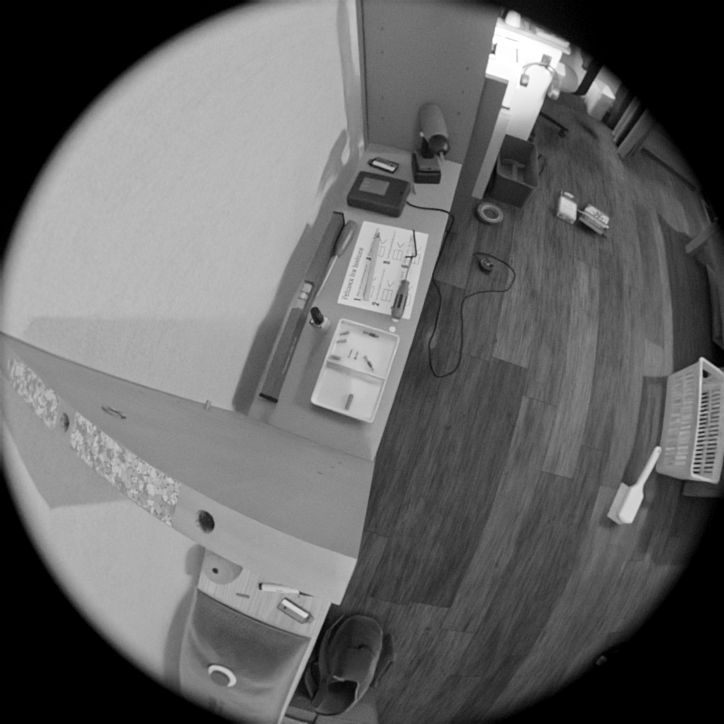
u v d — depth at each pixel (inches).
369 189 27.90
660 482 39.74
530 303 47.49
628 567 36.68
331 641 34.27
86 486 10.76
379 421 24.95
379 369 25.69
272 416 25.24
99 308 10.15
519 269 48.82
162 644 17.74
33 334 6.99
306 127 20.70
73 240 7.68
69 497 9.55
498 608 37.36
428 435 43.76
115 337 11.56
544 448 42.64
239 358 24.63
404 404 44.78
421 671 35.10
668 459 40.36
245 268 21.19
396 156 30.80
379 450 43.54
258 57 11.70
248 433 13.38
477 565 39.32
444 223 28.63
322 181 27.98
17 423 6.60
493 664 34.58
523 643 35.23
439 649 36.11
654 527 37.88
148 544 16.42
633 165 56.11
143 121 8.11
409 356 46.20
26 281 6.11
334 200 32.95
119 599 12.79
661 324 46.15
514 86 28.74
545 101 61.09
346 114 26.18
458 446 43.29
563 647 34.04
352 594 38.98
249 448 9.45
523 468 42.18
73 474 9.87
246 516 3.71
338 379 25.62
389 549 40.45
